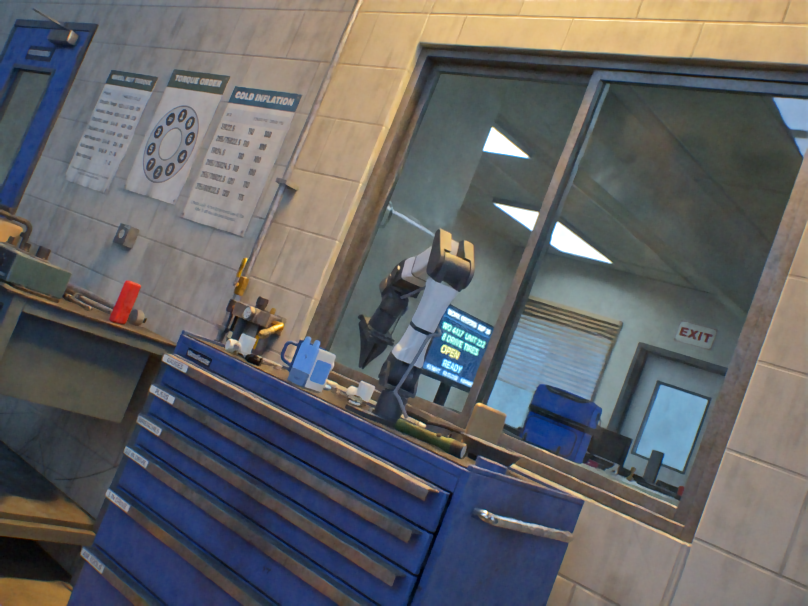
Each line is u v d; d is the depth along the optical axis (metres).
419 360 2.049
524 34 2.733
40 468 3.584
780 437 1.919
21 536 2.950
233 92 3.582
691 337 7.806
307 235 3.048
